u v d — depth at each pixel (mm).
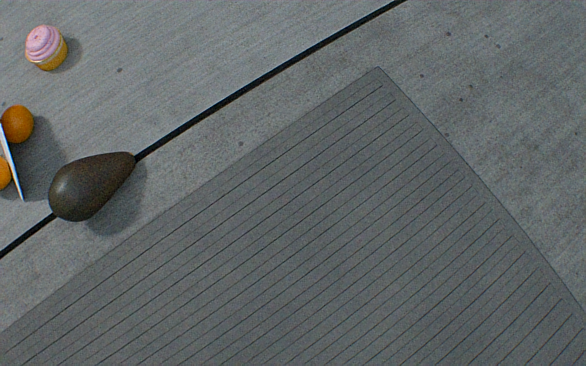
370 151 499
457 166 492
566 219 473
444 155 495
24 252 464
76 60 556
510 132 512
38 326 428
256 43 557
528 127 514
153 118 522
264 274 452
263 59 549
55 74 549
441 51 552
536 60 549
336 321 436
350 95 523
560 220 473
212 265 456
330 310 439
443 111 522
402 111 514
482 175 494
